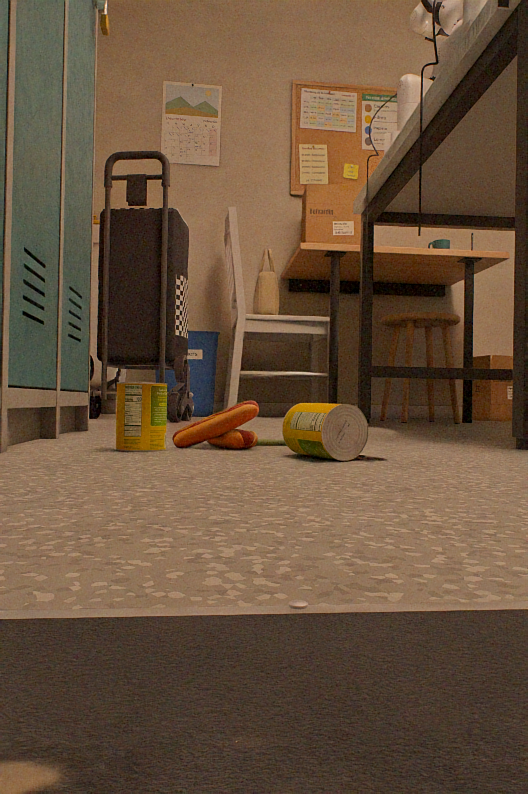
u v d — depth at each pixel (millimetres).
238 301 2543
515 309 1070
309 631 183
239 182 3050
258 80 3064
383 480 587
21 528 343
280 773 113
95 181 2974
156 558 283
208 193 3033
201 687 146
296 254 2557
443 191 2039
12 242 830
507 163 1794
